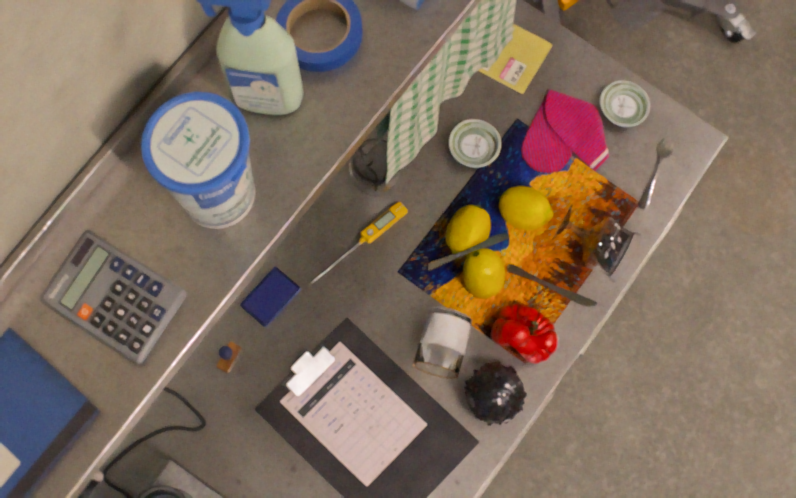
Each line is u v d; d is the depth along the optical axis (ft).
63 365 4.113
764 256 9.254
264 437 6.022
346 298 6.264
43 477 3.971
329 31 4.545
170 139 3.799
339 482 5.938
